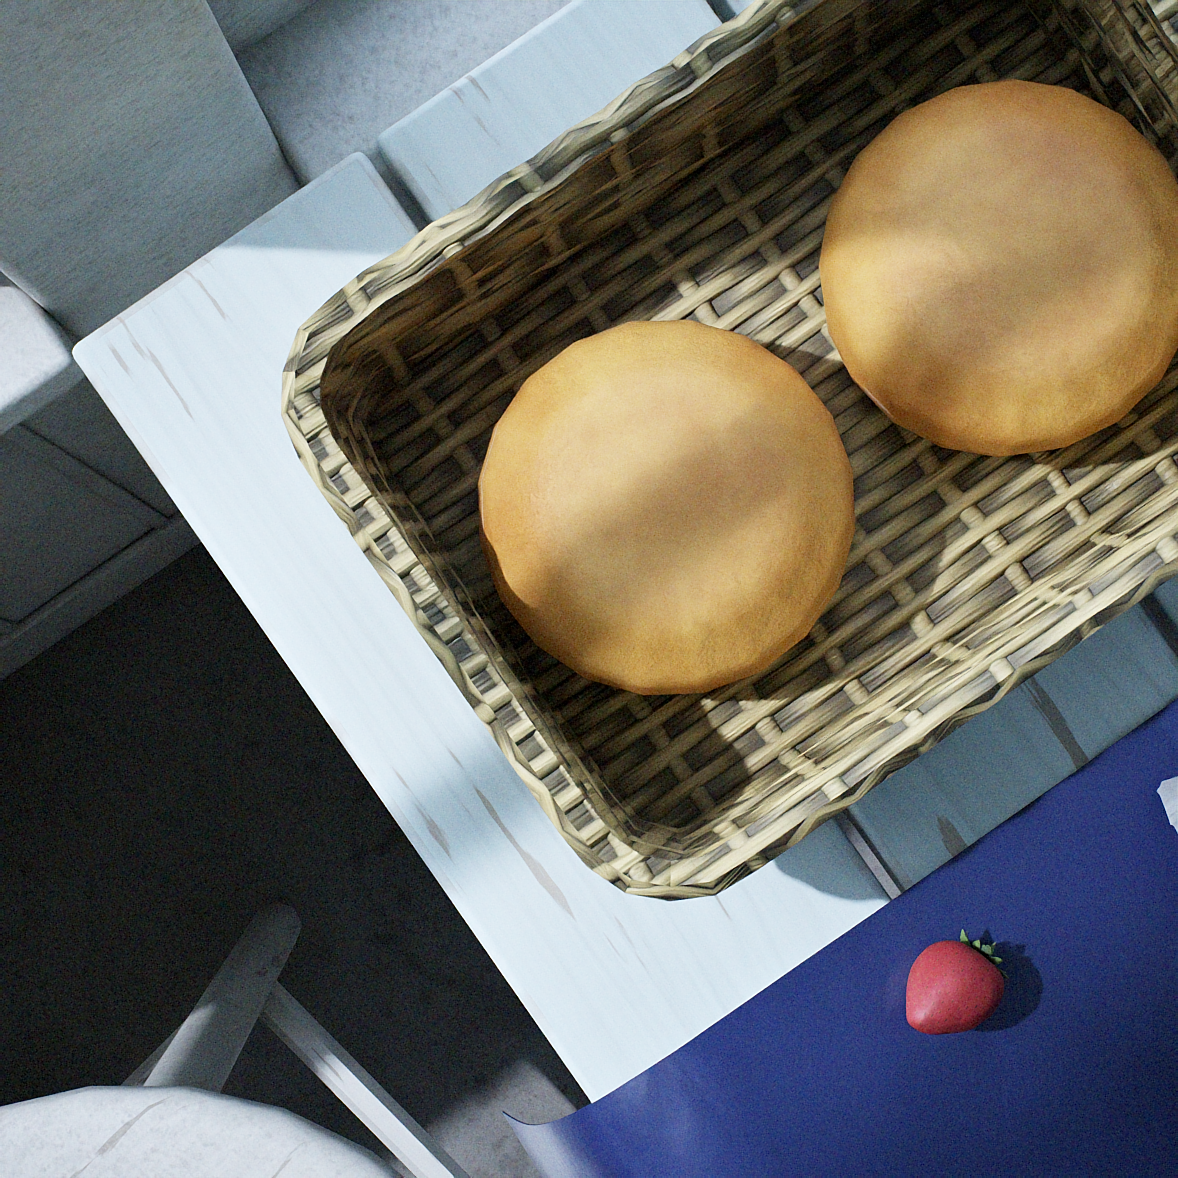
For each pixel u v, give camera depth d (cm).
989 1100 76.8
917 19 78.5
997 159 73.1
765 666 74.6
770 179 78.2
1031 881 77.2
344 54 91.3
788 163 78.3
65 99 73.7
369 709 77.8
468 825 77.5
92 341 78.5
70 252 86.1
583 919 77.3
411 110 91.1
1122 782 77.3
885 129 75.1
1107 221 72.9
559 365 73.9
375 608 78.0
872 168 74.2
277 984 138.3
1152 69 74.4
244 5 87.2
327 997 150.7
